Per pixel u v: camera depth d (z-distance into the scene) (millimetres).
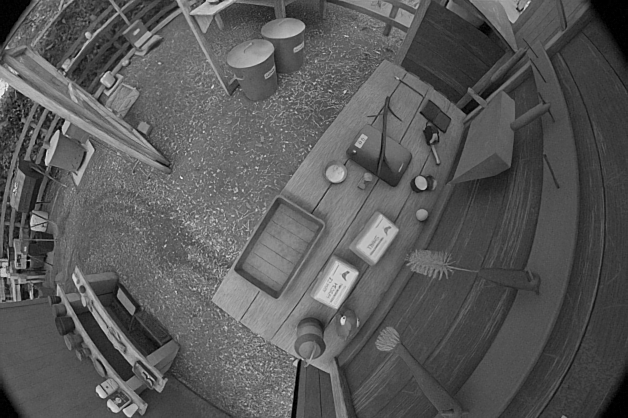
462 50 587
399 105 748
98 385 555
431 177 709
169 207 1581
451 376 225
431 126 668
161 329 1422
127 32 1345
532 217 236
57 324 604
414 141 728
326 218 693
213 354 1429
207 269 1523
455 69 716
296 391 994
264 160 1617
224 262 1528
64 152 1194
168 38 1901
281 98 1690
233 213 1570
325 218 693
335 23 1850
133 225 1559
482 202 429
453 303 350
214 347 1434
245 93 1636
